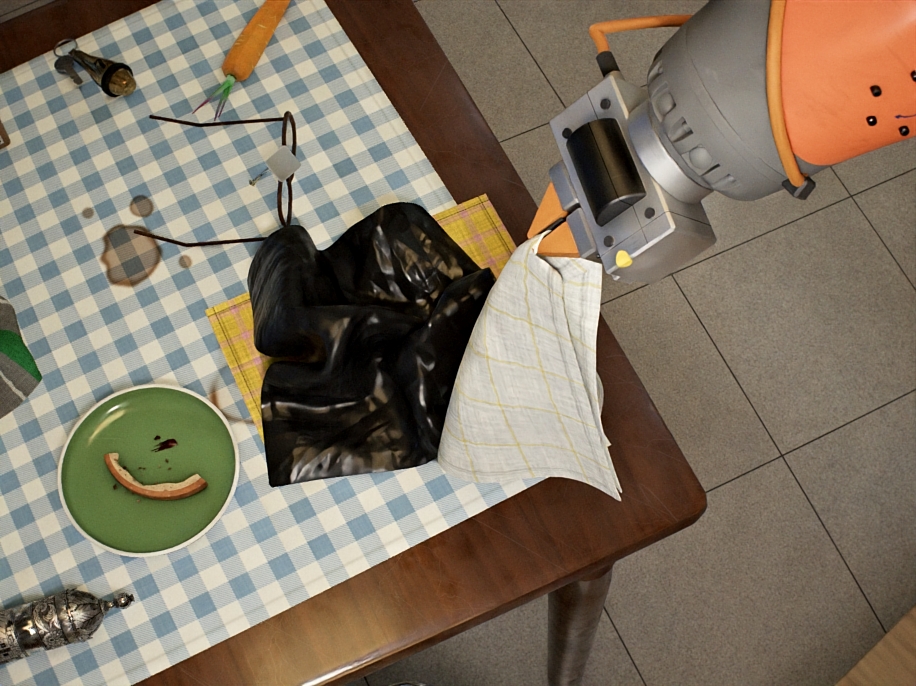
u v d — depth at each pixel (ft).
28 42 4.816
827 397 6.795
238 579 3.923
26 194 4.524
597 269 2.788
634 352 6.940
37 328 4.300
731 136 2.313
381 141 4.556
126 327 4.289
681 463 4.030
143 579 3.930
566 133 2.618
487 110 7.612
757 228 7.230
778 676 6.197
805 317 6.993
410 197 4.457
